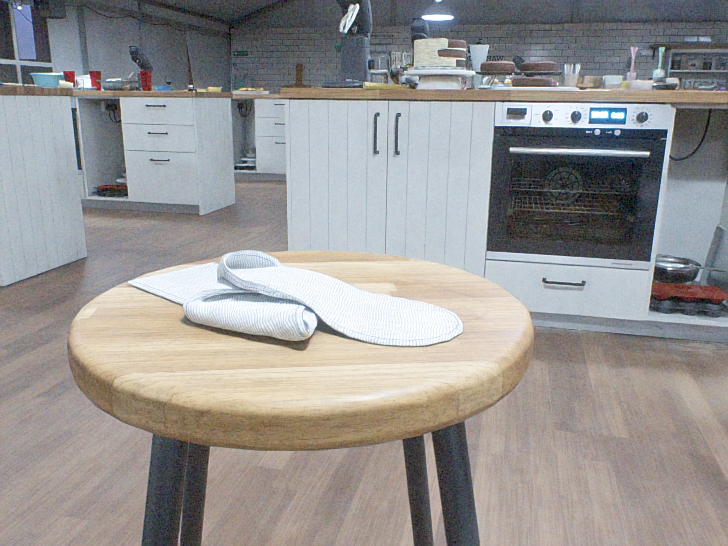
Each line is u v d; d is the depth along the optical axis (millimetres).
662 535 1316
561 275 2393
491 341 379
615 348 2312
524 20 10303
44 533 1300
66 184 3330
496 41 10324
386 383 321
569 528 1334
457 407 332
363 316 411
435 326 394
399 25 10781
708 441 1684
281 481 1486
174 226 4397
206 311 392
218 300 431
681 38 9692
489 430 1727
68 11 7429
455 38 10462
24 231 3066
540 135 2327
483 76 10508
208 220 4626
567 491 1461
